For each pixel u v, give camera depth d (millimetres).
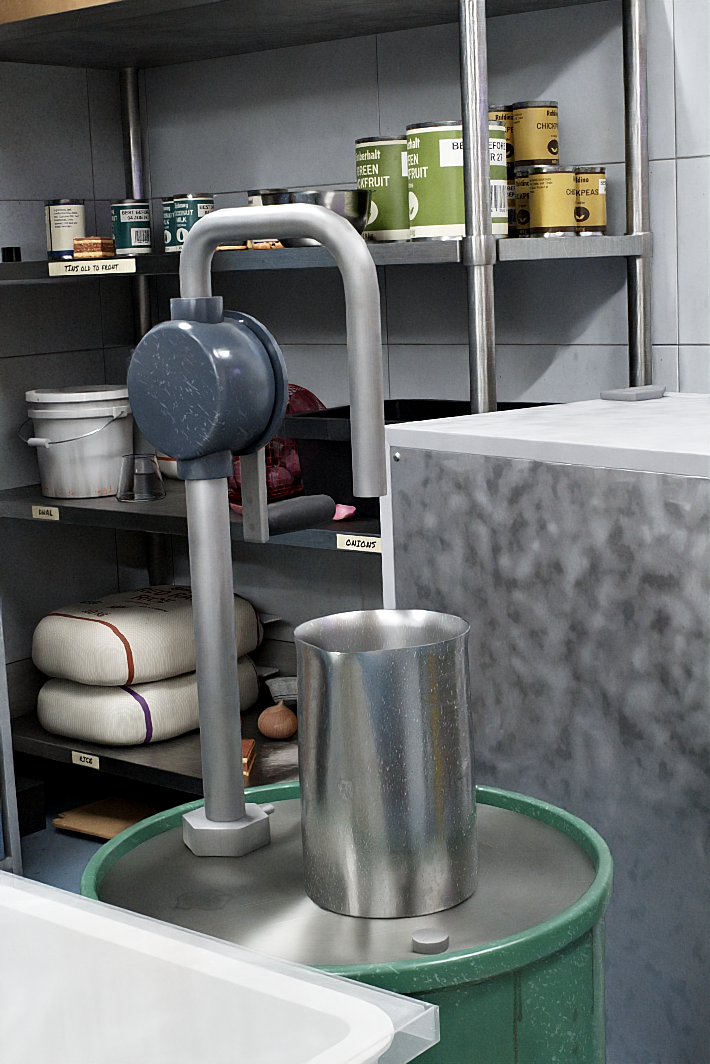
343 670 1058
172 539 3472
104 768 2927
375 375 1082
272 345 1178
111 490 2982
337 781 1080
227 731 1215
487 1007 1017
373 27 2829
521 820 1266
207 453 1166
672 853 1460
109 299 3356
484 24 2225
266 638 3347
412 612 1170
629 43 2568
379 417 1087
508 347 2871
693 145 2593
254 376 1158
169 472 3173
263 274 3200
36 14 2835
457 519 1628
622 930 1522
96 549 3377
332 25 2784
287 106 3097
